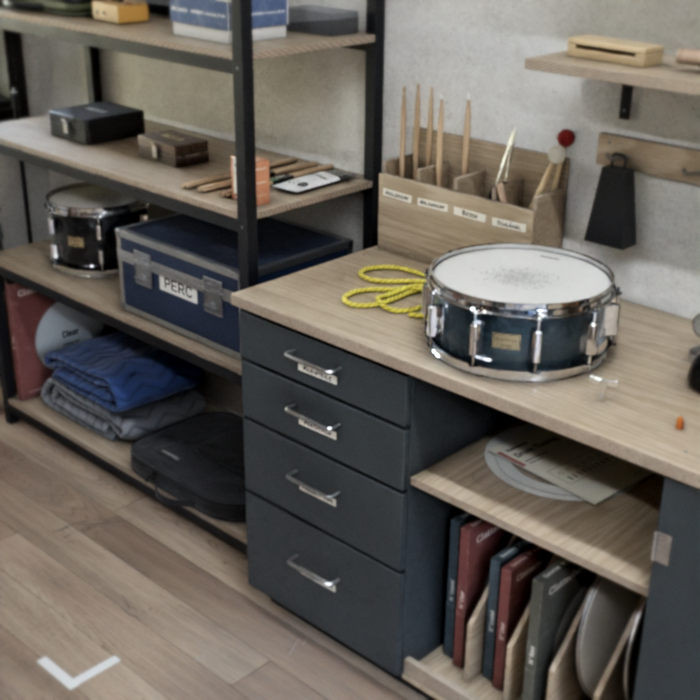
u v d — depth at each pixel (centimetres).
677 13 229.5
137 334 316.5
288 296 257.1
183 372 362.4
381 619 255.4
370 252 286.7
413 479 237.5
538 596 229.7
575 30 247.0
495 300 210.8
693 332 240.0
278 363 254.6
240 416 362.1
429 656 264.4
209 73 337.5
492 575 246.2
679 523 190.4
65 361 365.0
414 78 282.7
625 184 240.4
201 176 299.9
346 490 250.7
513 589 243.2
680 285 247.1
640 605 232.2
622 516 224.5
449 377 217.8
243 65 253.5
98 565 313.1
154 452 338.0
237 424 356.0
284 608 295.5
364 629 260.9
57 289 340.8
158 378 356.8
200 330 300.4
